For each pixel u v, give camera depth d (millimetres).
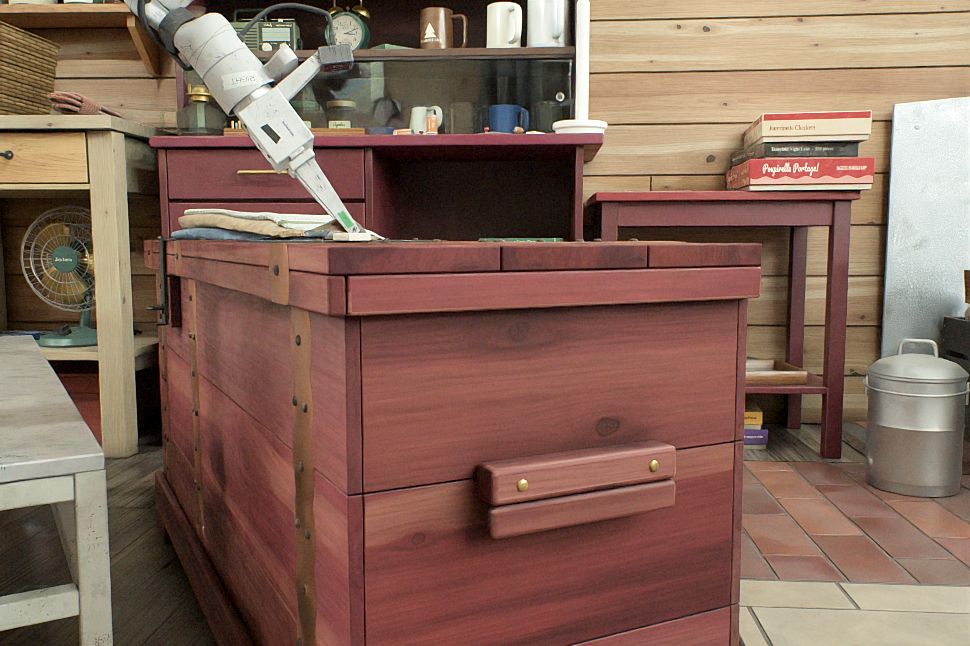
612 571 725
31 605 790
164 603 1265
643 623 745
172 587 1322
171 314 1283
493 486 632
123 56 2469
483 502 663
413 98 2420
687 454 750
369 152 2037
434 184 2441
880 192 2378
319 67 1128
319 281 592
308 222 1277
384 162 2196
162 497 1492
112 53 2470
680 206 2047
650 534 740
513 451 671
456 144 2001
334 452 635
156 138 2043
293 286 653
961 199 2329
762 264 2418
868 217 2386
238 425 948
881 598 1252
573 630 712
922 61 2337
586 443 701
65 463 792
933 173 2326
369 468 618
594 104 2402
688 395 745
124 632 1175
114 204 2029
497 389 659
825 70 2356
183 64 1108
